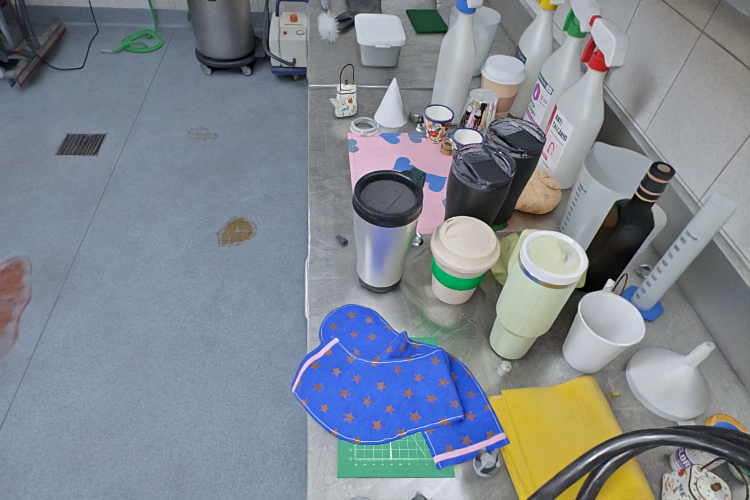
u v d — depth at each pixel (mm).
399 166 905
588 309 630
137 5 3118
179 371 1556
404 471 532
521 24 1301
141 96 2634
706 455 508
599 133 951
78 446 1379
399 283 715
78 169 2191
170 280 1801
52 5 3072
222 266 1863
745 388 634
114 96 2616
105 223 1975
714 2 694
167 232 1964
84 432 1407
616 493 519
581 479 529
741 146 655
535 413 578
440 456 540
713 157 701
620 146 885
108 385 1508
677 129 771
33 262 1815
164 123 2477
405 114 1012
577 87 789
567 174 860
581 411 579
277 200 2139
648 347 653
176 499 1304
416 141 964
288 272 1865
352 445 547
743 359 636
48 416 1431
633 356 641
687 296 731
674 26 773
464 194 657
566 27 868
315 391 585
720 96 687
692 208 723
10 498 1279
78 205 2035
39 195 2060
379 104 1051
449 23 1421
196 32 2672
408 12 1437
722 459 473
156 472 1346
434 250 627
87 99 2579
